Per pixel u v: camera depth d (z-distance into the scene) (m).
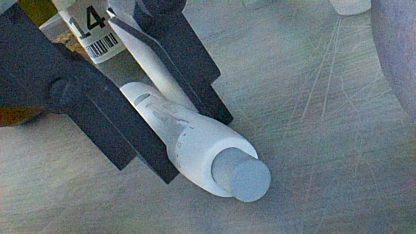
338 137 0.144
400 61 0.075
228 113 0.170
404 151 0.124
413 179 0.114
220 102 0.167
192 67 0.158
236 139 0.141
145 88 0.214
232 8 0.318
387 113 0.141
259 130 0.171
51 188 0.221
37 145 0.288
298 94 0.179
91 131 0.152
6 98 0.136
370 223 0.109
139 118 0.153
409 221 0.103
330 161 0.136
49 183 0.227
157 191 0.171
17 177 0.257
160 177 0.164
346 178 0.127
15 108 0.336
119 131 0.151
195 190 0.159
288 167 0.144
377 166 0.124
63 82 0.140
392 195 0.113
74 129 0.277
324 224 0.116
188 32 0.165
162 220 0.153
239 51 0.246
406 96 0.077
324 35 0.210
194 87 0.160
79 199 0.196
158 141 0.158
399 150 0.125
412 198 0.109
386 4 0.077
